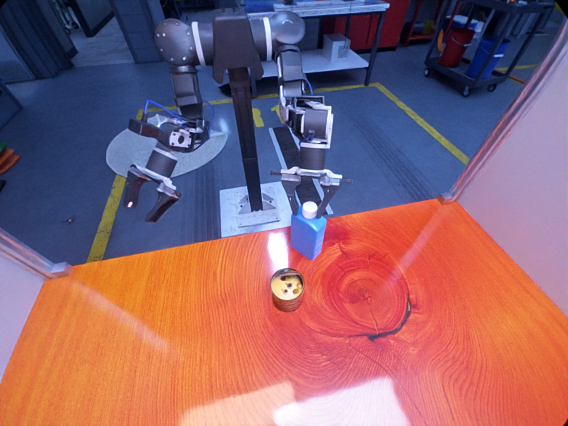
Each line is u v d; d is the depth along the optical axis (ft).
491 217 2.228
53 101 10.218
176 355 1.675
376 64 12.433
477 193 2.322
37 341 1.750
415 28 13.875
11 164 7.364
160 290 1.982
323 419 1.443
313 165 1.620
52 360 1.670
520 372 1.580
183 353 1.682
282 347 1.697
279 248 2.226
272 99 10.007
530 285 1.958
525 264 2.016
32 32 11.094
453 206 2.522
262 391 1.536
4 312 1.700
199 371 1.612
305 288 1.975
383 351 1.669
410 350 1.670
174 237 5.570
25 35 10.603
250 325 1.796
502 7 7.917
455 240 2.248
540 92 1.700
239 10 2.109
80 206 6.254
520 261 2.050
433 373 1.583
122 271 2.098
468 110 9.177
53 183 6.850
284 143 7.918
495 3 8.068
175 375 1.599
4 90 9.208
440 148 7.635
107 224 5.844
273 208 3.938
